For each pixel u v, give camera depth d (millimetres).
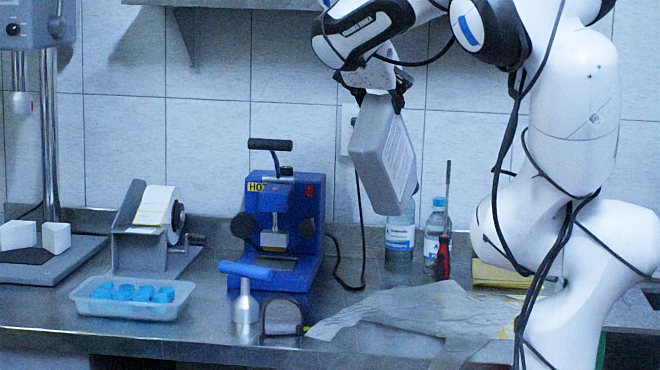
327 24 1439
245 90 2223
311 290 2014
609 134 1148
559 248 1234
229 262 1821
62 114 2281
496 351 1715
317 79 2201
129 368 2005
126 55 2235
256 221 2075
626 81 2129
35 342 1747
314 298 1964
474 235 1298
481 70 2158
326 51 1463
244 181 2269
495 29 1097
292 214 2136
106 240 2281
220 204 2287
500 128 2181
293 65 2200
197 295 1956
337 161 2236
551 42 1107
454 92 2174
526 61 1141
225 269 1817
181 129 2259
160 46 2223
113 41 2232
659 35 2101
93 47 2240
